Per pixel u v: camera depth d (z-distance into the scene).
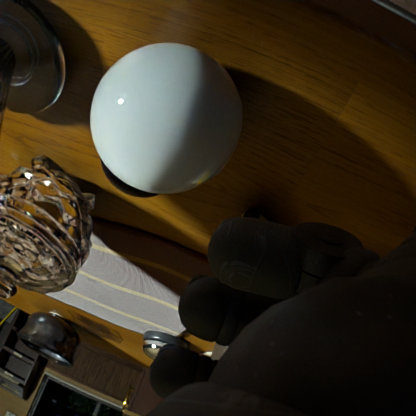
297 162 0.266
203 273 0.410
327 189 0.276
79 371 4.269
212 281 0.114
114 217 0.389
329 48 0.197
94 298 0.576
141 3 0.209
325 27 0.188
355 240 0.097
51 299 0.668
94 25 0.229
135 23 0.221
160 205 0.350
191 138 0.184
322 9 0.184
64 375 4.195
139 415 2.418
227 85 0.194
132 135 0.182
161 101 0.177
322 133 0.242
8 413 3.726
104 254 0.451
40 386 4.112
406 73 0.190
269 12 0.192
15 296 0.754
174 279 0.441
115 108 0.182
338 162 0.254
